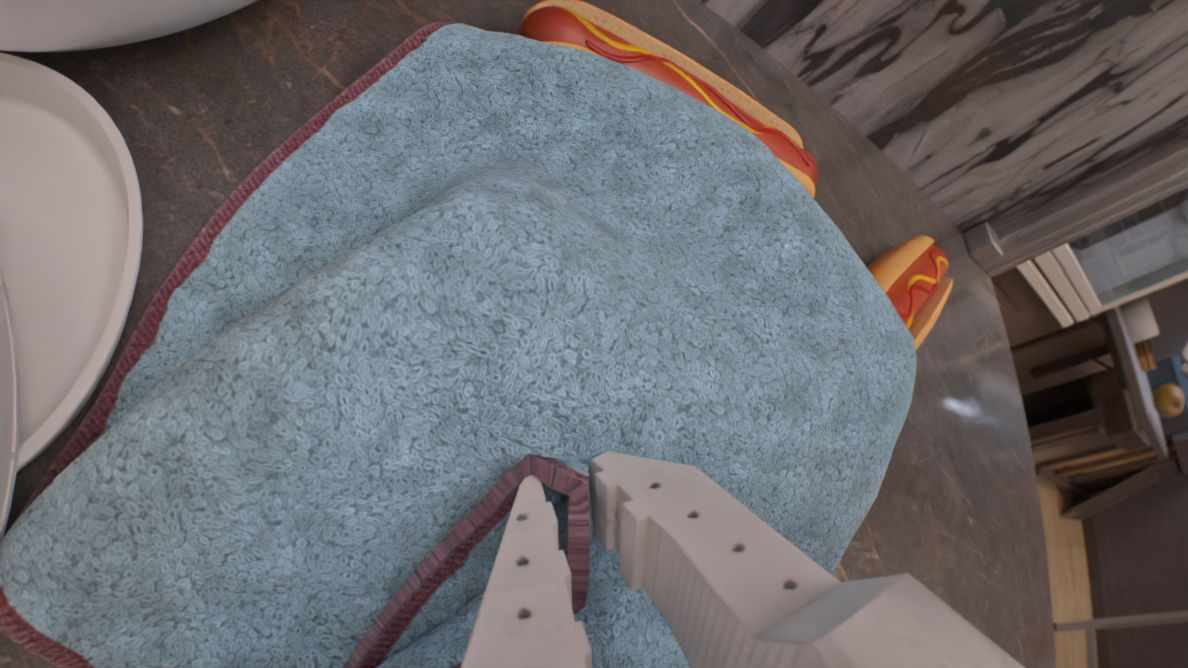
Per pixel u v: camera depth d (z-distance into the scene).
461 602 0.094
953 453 0.278
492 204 0.103
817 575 0.066
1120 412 1.178
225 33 0.126
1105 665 2.375
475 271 0.093
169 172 0.107
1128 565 2.522
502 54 0.145
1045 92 0.304
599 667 0.093
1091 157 0.343
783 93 0.313
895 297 0.227
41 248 0.084
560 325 0.098
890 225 0.336
